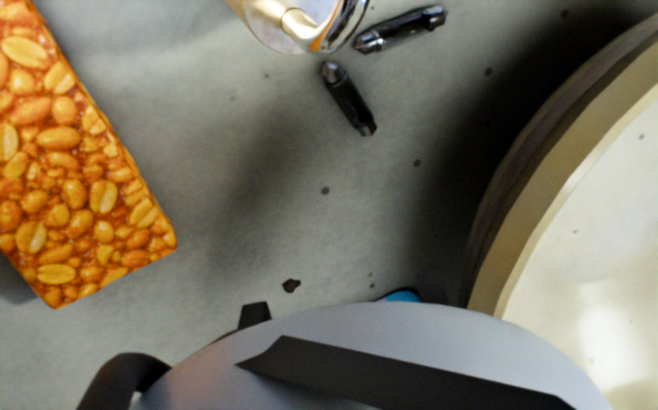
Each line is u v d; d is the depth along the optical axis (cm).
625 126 19.9
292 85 25.5
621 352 35.2
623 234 34.7
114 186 23.2
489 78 28.5
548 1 28.0
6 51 20.2
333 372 8.5
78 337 26.9
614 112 20.1
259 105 25.4
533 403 6.5
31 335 26.2
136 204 23.7
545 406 6.4
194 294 27.9
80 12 21.9
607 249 34.8
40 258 23.3
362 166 28.2
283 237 28.3
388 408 7.3
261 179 26.8
